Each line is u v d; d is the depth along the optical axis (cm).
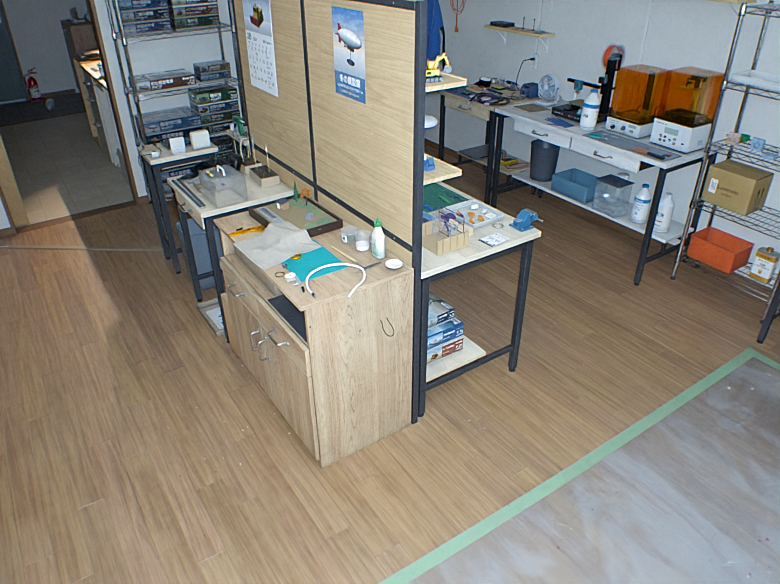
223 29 425.8
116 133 468.6
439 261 219.6
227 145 439.0
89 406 259.7
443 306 252.9
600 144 330.4
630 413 253.5
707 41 315.3
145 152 328.8
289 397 230.4
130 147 426.5
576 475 225.3
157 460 233.3
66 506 214.1
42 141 588.2
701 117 305.8
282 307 218.4
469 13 459.2
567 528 205.5
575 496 217.1
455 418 252.5
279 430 247.3
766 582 185.7
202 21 390.6
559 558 195.7
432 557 196.7
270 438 243.4
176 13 379.8
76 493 219.2
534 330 305.8
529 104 397.9
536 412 254.9
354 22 194.7
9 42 703.5
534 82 426.8
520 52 428.8
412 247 207.2
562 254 374.9
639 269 336.6
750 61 300.0
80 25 661.6
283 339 214.0
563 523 207.3
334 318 198.9
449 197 269.4
